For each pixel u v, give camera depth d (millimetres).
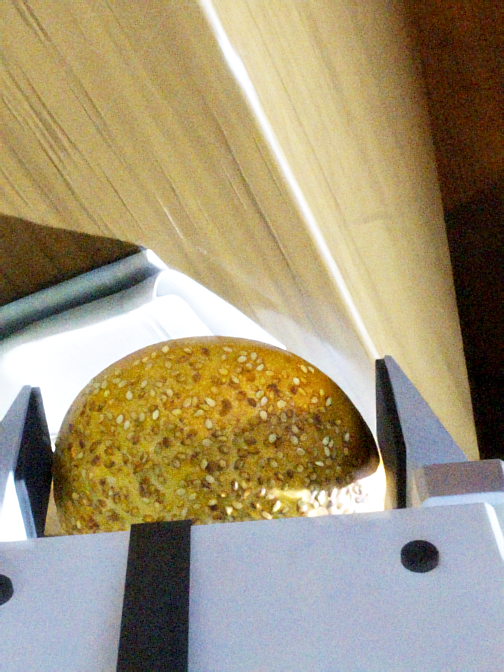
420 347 582
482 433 2083
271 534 194
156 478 236
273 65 375
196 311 343
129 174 305
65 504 250
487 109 1486
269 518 239
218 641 175
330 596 182
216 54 273
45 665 173
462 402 721
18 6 259
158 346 247
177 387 238
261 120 292
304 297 352
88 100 284
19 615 182
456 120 1501
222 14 270
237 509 237
